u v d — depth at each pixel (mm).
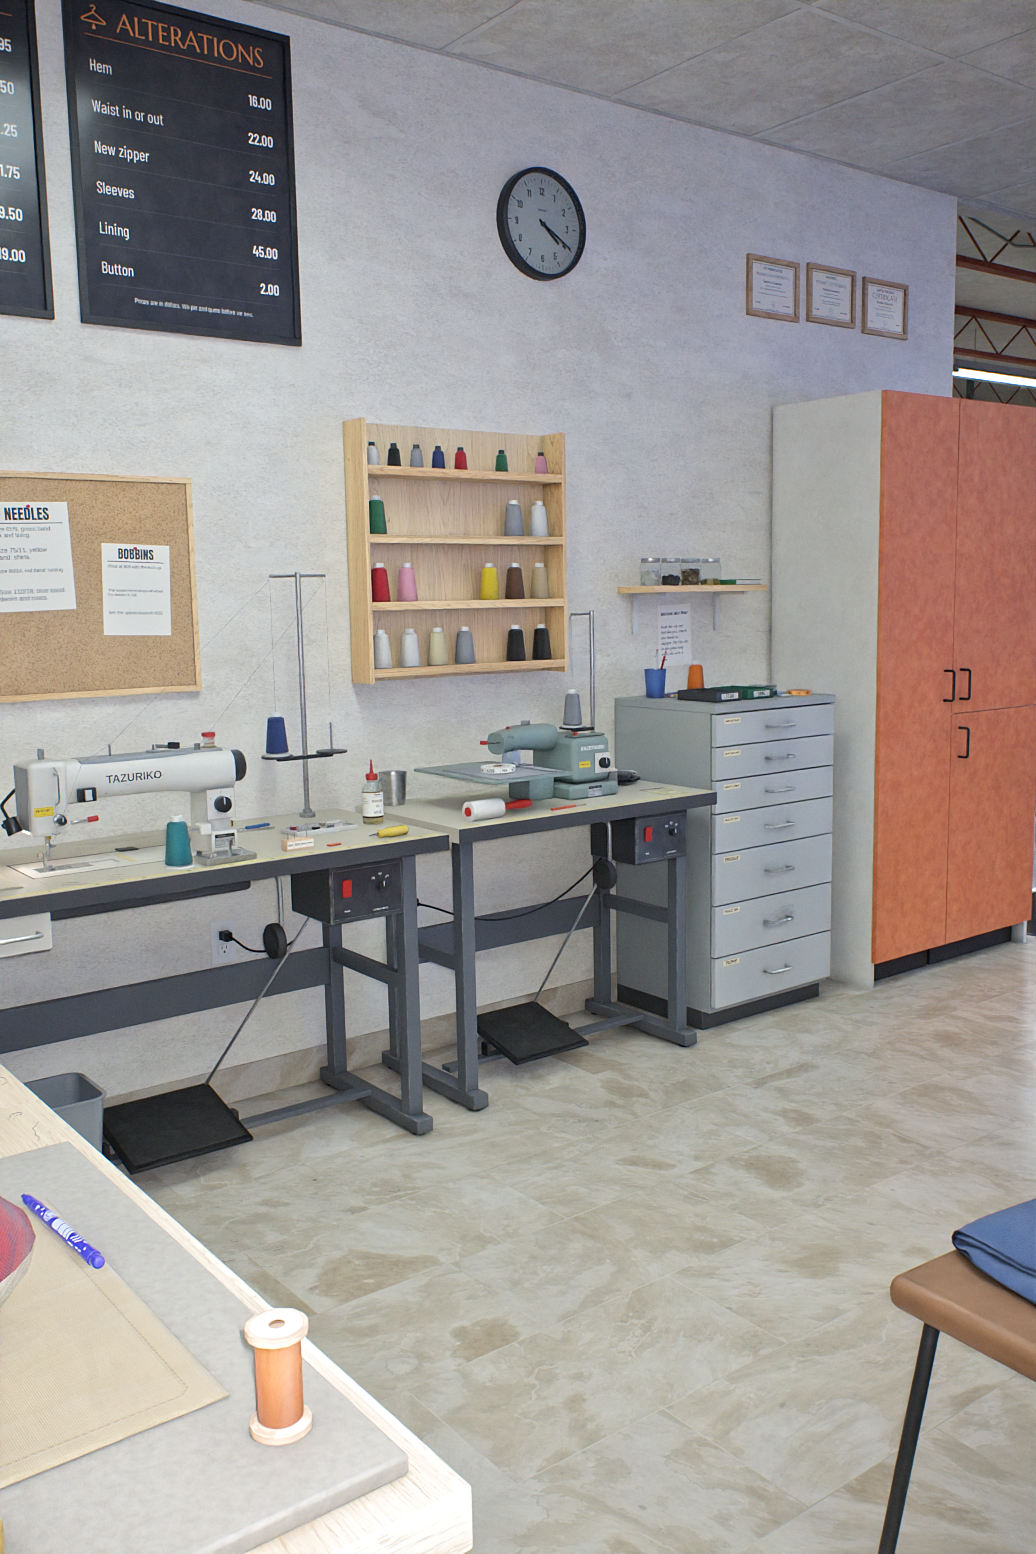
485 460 3852
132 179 3165
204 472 3352
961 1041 3935
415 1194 2995
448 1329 2442
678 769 4046
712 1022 4100
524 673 4031
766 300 4488
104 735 3264
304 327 3479
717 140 4291
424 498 3740
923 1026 4076
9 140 2990
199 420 3331
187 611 3345
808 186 4565
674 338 4263
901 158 4604
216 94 3268
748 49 3653
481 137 3749
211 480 3366
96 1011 3208
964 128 4314
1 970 3169
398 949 3295
